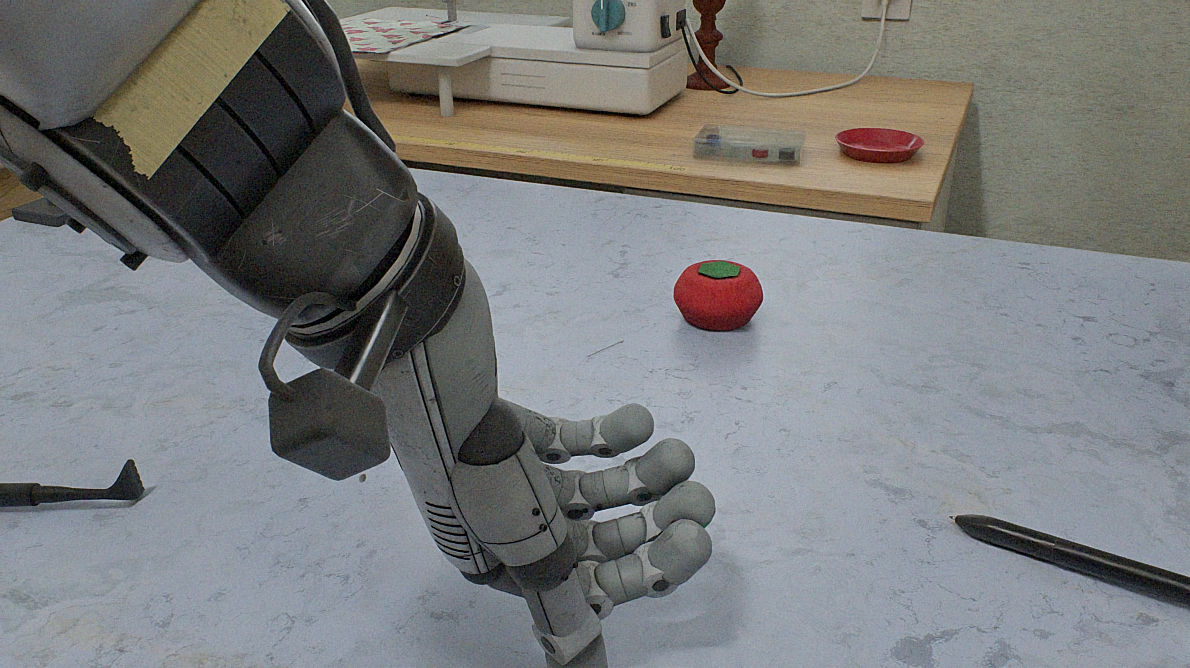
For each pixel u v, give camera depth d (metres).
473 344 0.323
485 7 1.805
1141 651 0.442
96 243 0.912
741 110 1.356
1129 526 0.523
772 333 0.732
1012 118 1.539
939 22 1.521
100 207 0.241
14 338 0.736
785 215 0.963
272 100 0.253
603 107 1.323
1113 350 0.703
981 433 0.606
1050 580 0.485
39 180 0.236
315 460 0.229
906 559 0.501
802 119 1.309
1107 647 0.445
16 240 0.921
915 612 0.466
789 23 1.608
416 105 1.400
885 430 0.610
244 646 0.450
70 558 0.507
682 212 0.973
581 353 0.706
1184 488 0.553
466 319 0.323
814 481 0.562
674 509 0.421
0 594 0.483
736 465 0.577
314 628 0.460
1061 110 1.507
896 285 0.809
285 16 0.249
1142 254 1.549
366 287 0.298
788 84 1.498
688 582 0.487
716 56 1.678
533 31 1.445
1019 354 0.698
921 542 0.513
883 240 0.900
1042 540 0.493
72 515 0.540
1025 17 1.472
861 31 1.571
